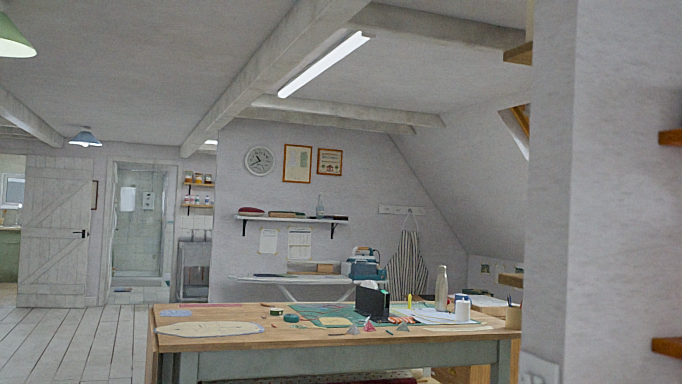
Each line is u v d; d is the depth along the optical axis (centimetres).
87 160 735.2
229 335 234.9
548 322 86.1
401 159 528.5
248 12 223.5
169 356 254.0
